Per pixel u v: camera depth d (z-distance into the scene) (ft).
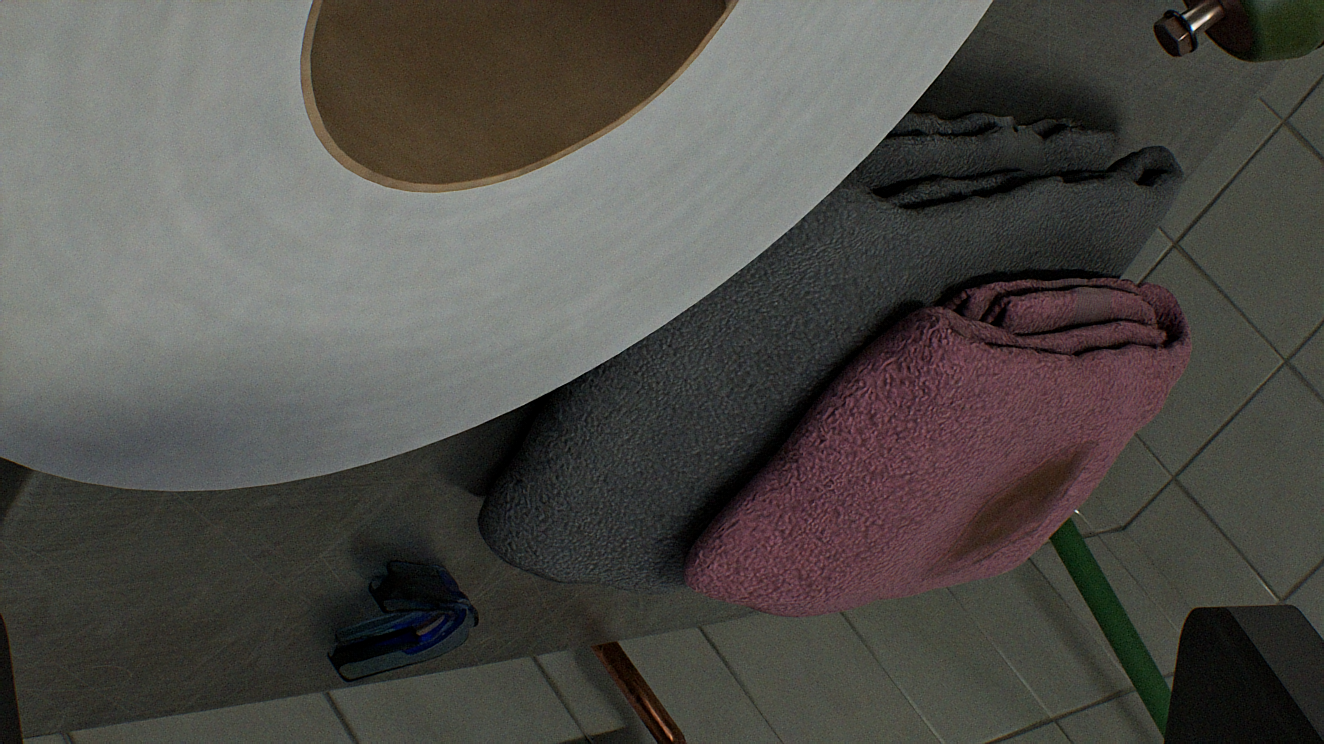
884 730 3.774
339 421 0.578
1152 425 5.376
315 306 0.524
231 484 0.568
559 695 3.237
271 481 0.581
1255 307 5.177
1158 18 2.519
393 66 0.549
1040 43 2.367
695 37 0.539
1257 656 0.360
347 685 2.610
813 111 0.605
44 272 0.444
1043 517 2.522
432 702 3.012
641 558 2.351
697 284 0.648
